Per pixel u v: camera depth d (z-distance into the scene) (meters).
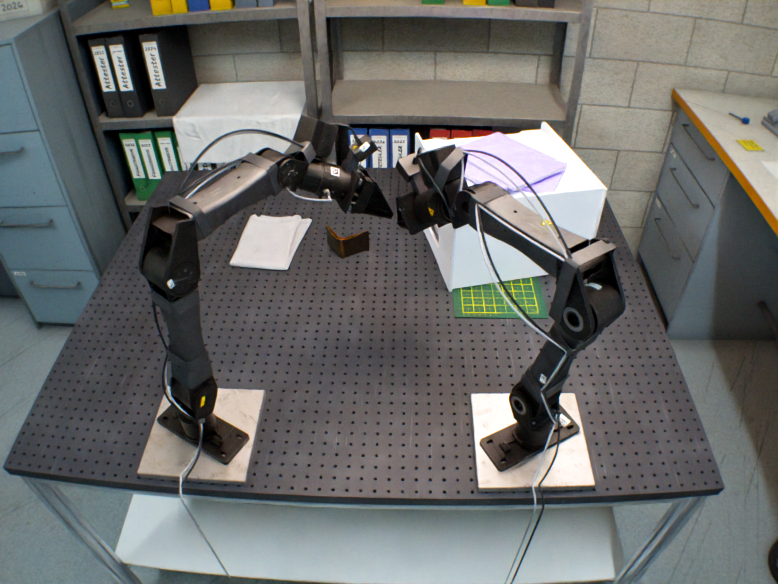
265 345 1.291
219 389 1.175
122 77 1.939
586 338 0.798
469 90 2.140
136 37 1.937
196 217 0.842
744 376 2.183
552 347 0.868
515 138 1.543
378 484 1.029
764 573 1.566
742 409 2.061
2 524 1.733
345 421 1.135
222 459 1.038
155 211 0.848
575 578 1.410
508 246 1.361
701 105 2.036
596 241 0.787
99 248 2.195
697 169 2.057
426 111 2.000
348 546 1.502
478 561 1.461
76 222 2.032
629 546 1.689
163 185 1.823
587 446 1.075
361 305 1.384
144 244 0.857
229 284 1.449
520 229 0.797
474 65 2.175
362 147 1.042
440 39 2.115
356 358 1.259
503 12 1.717
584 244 0.804
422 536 1.521
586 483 0.996
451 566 1.453
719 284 2.136
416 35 2.110
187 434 1.066
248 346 1.295
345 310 1.372
